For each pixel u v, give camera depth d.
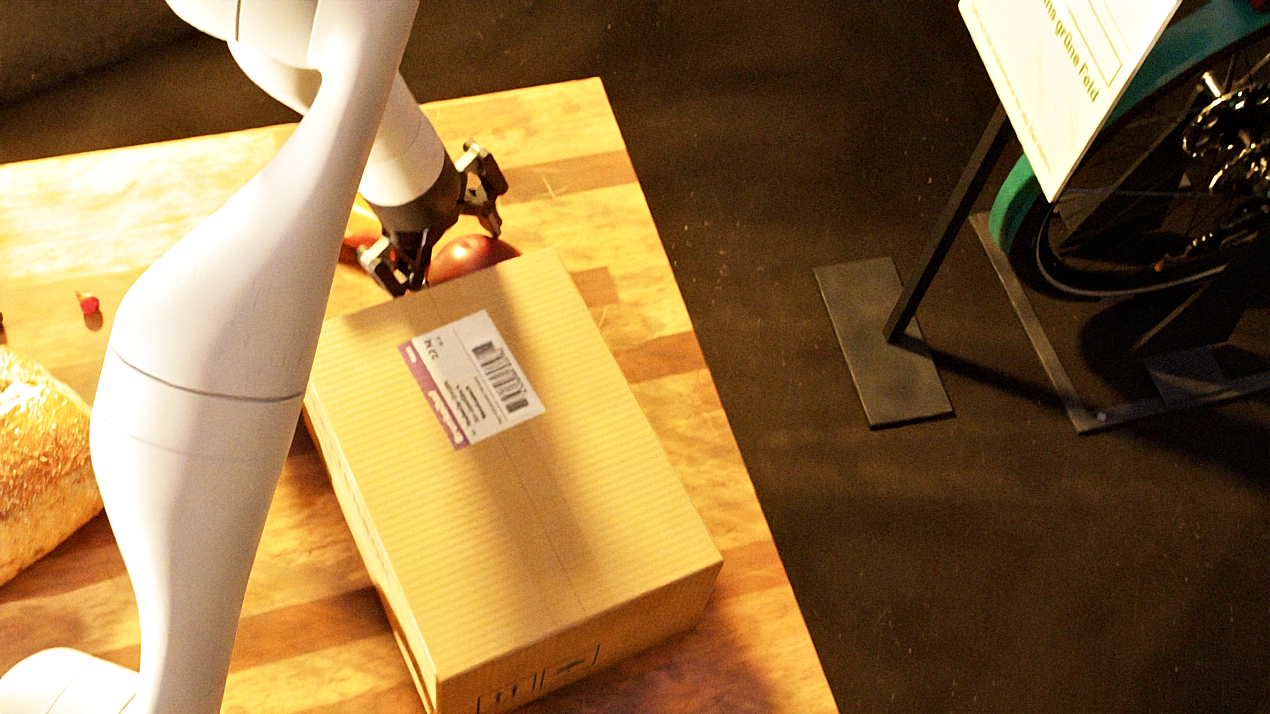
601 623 1.007
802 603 2.073
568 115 1.388
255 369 0.656
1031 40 1.722
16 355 1.123
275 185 0.645
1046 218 2.031
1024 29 1.733
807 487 2.168
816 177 2.468
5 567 1.059
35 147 2.305
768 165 2.469
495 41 2.533
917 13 2.687
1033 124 1.745
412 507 1.014
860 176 2.480
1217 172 2.576
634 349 1.266
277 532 1.142
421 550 0.999
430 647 0.966
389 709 1.083
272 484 0.700
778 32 2.624
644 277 1.305
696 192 2.421
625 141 2.458
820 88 2.569
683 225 2.384
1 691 0.719
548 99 1.395
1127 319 2.394
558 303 1.114
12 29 2.234
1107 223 2.404
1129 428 2.288
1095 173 2.544
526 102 1.390
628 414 1.072
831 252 2.392
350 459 1.027
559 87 1.404
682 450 1.221
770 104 2.537
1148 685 2.076
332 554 1.138
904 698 2.021
